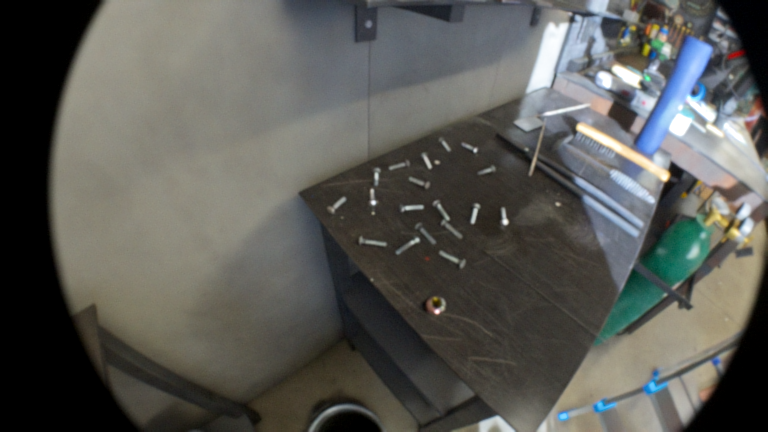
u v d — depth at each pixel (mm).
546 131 787
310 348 997
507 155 675
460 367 330
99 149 267
